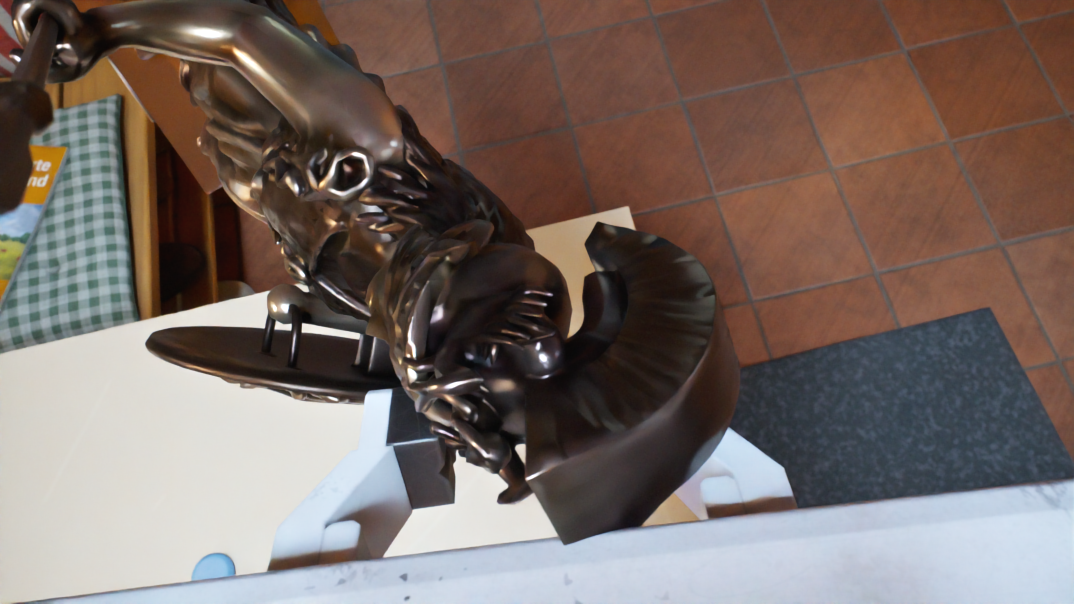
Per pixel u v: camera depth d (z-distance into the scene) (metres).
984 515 0.125
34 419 0.693
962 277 1.451
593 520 0.129
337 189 0.181
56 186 1.071
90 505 0.661
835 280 1.466
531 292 0.144
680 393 0.127
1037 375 1.375
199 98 0.282
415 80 1.710
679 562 0.124
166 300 1.316
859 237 1.497
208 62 0.201
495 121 1.655
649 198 1.559
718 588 0.121
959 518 0.125
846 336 1.424
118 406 0.692
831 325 1.434
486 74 1.702
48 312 1.000
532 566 0.127
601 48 1.706
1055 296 1.425
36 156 1.082
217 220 1.612
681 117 1.625
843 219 1.512
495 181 1.601
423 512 0.638
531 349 0.139
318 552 0.142
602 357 0.141
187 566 0.636
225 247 1.587
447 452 0.173
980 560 0.120
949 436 1.335
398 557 0.132
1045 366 1.380
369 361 0.241
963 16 1.667
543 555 0.128
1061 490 0.128
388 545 0.166
